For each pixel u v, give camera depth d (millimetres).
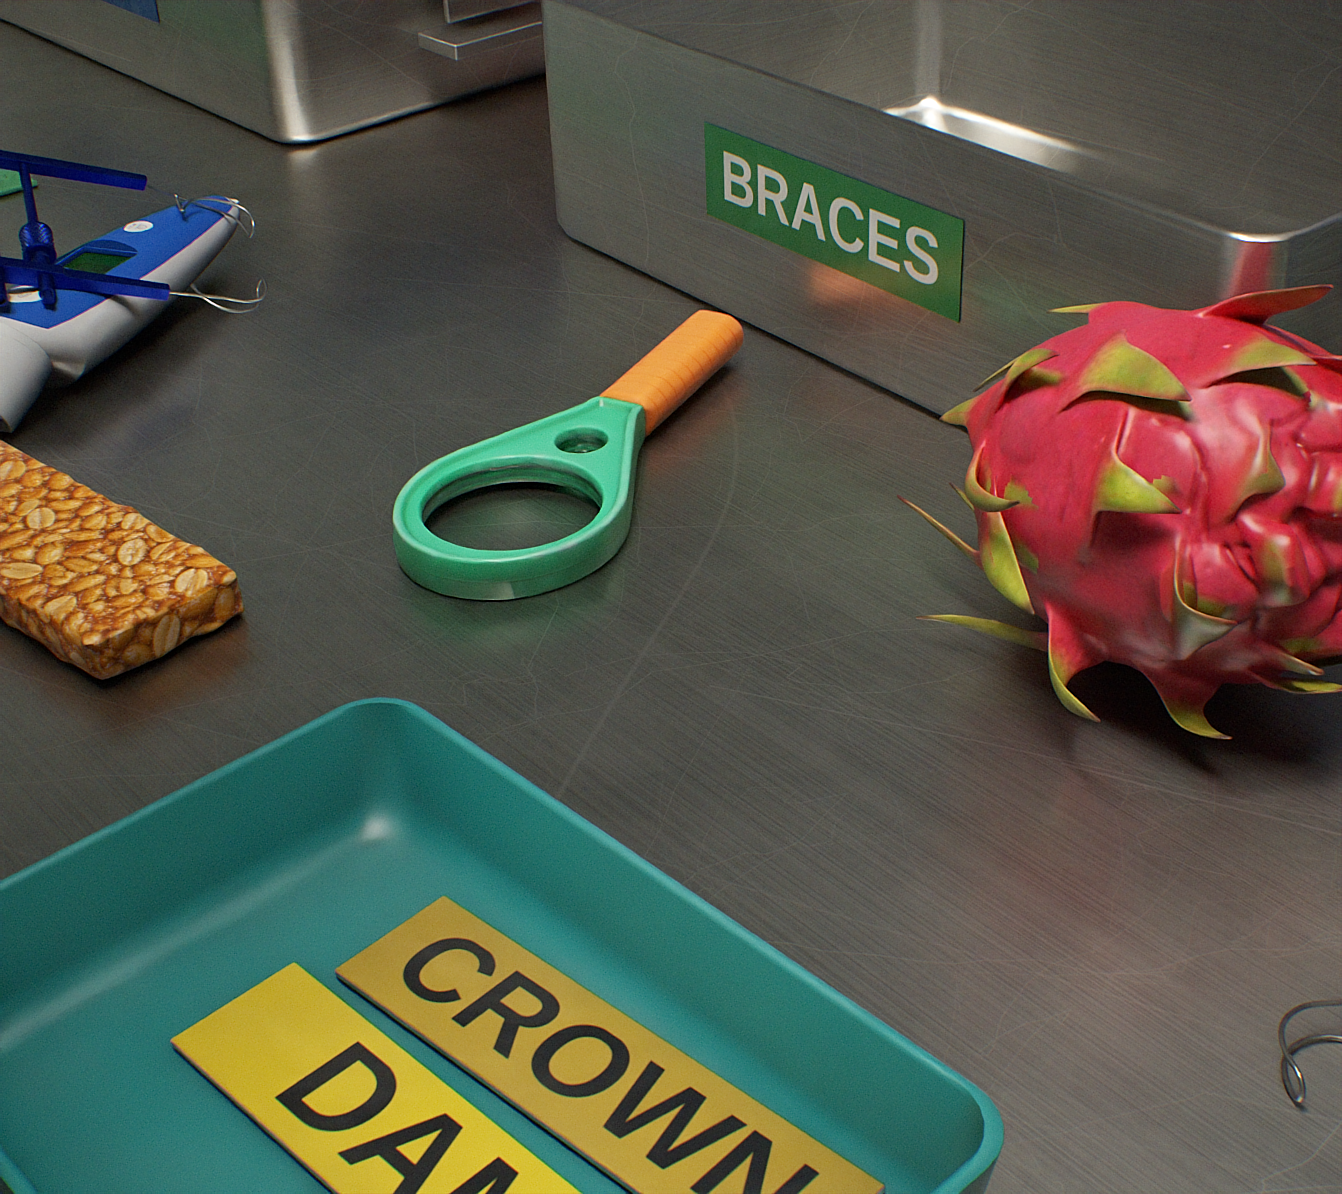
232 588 479
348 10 761
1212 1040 352
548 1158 332
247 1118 342
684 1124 333
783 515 517
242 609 484
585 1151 329
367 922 384
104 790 428
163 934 380
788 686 451
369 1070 346
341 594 492
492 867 389
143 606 465
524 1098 339
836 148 549
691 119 598
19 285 592
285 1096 342
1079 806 410
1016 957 372
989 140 743
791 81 556
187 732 445
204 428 573
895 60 761
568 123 653
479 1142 331
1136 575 398
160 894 379
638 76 612
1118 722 434
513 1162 327
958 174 513
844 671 455
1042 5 715
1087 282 491
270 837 394
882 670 454
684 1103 337
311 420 574
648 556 502
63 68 879
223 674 464
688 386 565
